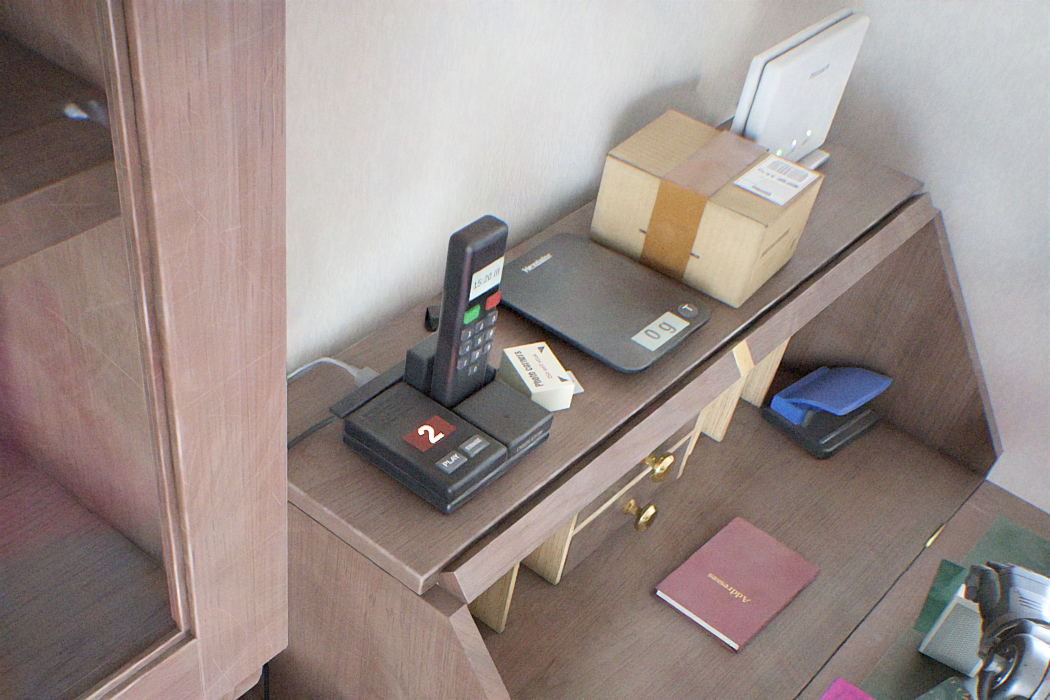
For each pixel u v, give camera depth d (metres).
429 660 0.896
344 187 0.922
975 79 1.485
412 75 0.907
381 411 0.902
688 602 1.208
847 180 1.260
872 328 1.389
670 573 1.251
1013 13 1.416
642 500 1.290
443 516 0.881
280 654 1.070
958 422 1.383
